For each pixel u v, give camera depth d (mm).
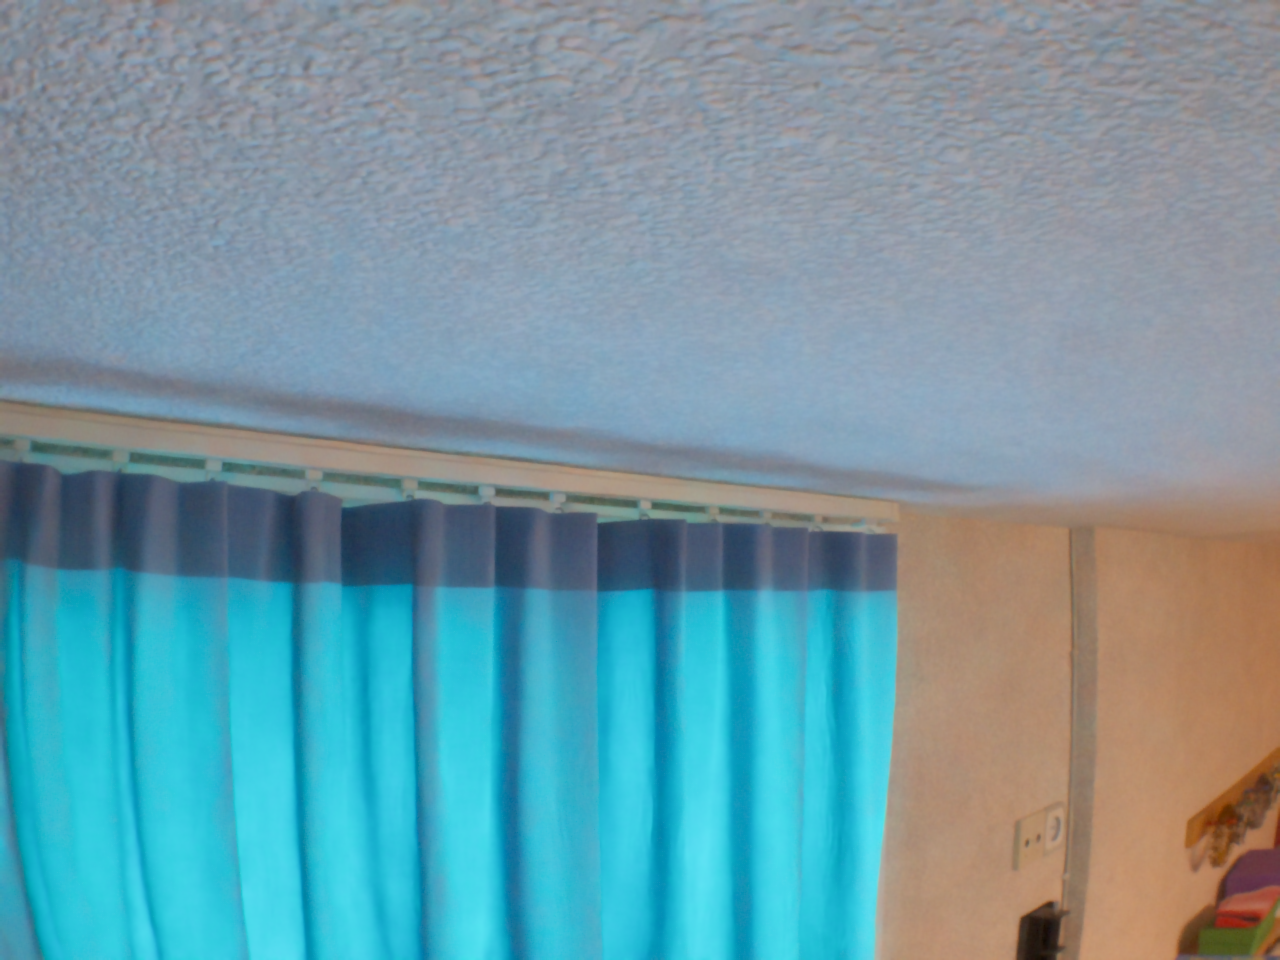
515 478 741
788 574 887
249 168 232
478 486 808
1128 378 469
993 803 1282
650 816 786
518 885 675
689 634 825
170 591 543
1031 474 843
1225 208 248
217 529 551
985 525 1328
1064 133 215
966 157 233
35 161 207
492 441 660
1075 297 342
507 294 347
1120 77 186
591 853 697
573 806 700
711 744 821
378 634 668
